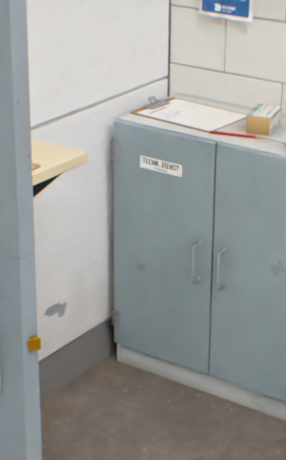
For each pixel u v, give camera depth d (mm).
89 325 3971
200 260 3706
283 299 3567
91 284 3923
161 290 3842
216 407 3816
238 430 3690
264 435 3665
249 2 3696
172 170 3654
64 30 3487
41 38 3407
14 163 1888
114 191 3822
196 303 3773
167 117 3740
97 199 3835
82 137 3687
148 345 3956
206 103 3899
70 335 3891
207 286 3724
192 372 3908
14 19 1801
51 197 3626
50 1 3402
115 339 4038
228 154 3512
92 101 3686
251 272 3605
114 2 3660
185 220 3689
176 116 3751
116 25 3697
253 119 3582
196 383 3914
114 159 3778
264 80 3807
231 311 3700
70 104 3596
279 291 3566
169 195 3694
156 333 3917
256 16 3742
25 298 1992
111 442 3621
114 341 4044
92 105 3700
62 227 3711
